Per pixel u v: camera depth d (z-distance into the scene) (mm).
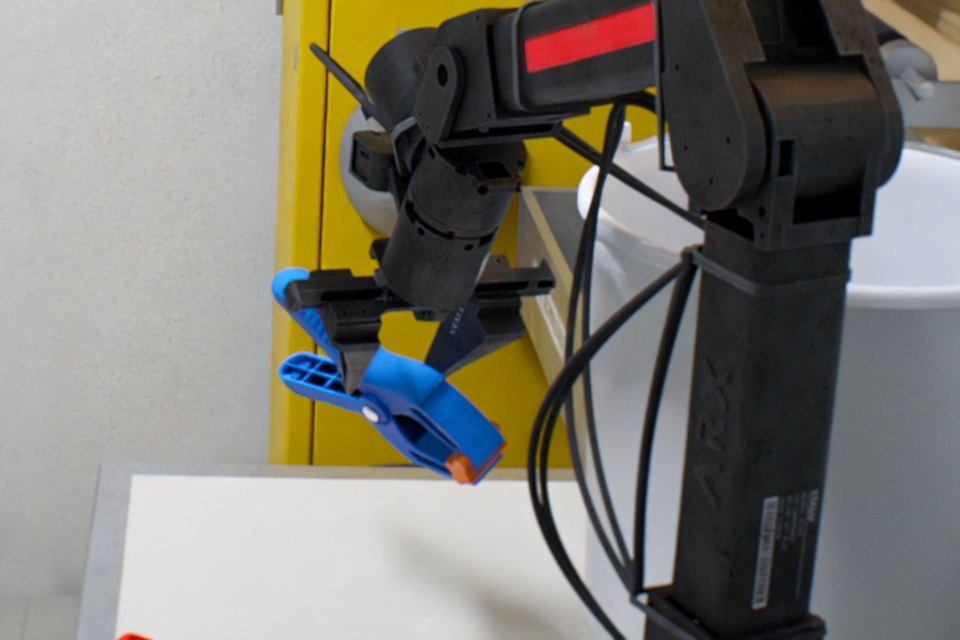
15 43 2854
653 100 1016
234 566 1314
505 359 2196
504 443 1216
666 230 1323
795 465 862
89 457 3001
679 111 853
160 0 2848
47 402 2978
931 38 1613
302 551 1338
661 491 1141
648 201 1308
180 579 1293
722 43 827
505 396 2206
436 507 1411
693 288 1096
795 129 818
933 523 1097
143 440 2997
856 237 842
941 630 1128
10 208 2909
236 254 2936
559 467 2228
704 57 834
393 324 2182
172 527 1366
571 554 1345
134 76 2871
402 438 1238
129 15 2851
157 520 1375
